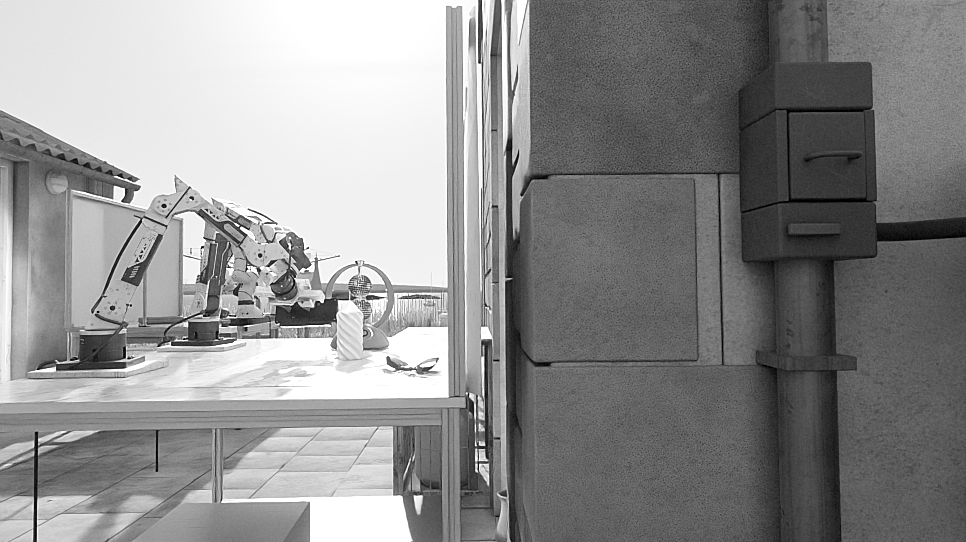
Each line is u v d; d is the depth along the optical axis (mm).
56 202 5459
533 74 1031
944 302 1025
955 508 1014
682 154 1027
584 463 1010
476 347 1119
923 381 1021
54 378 1376
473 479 3422
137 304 5785
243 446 4246
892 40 1039
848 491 1015
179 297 6618
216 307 2072
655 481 1010
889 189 1031
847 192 896
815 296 926
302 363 1615
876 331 1023
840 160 897
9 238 5072
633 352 1016
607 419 1013
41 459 3940
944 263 1027
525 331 1152
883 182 1031
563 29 1033
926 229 900
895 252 1027
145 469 3698
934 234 895
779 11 961
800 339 931
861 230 898
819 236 898
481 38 5244
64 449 4188
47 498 3189
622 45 1033
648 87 1030
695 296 1020
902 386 1020
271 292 1729
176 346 1999
